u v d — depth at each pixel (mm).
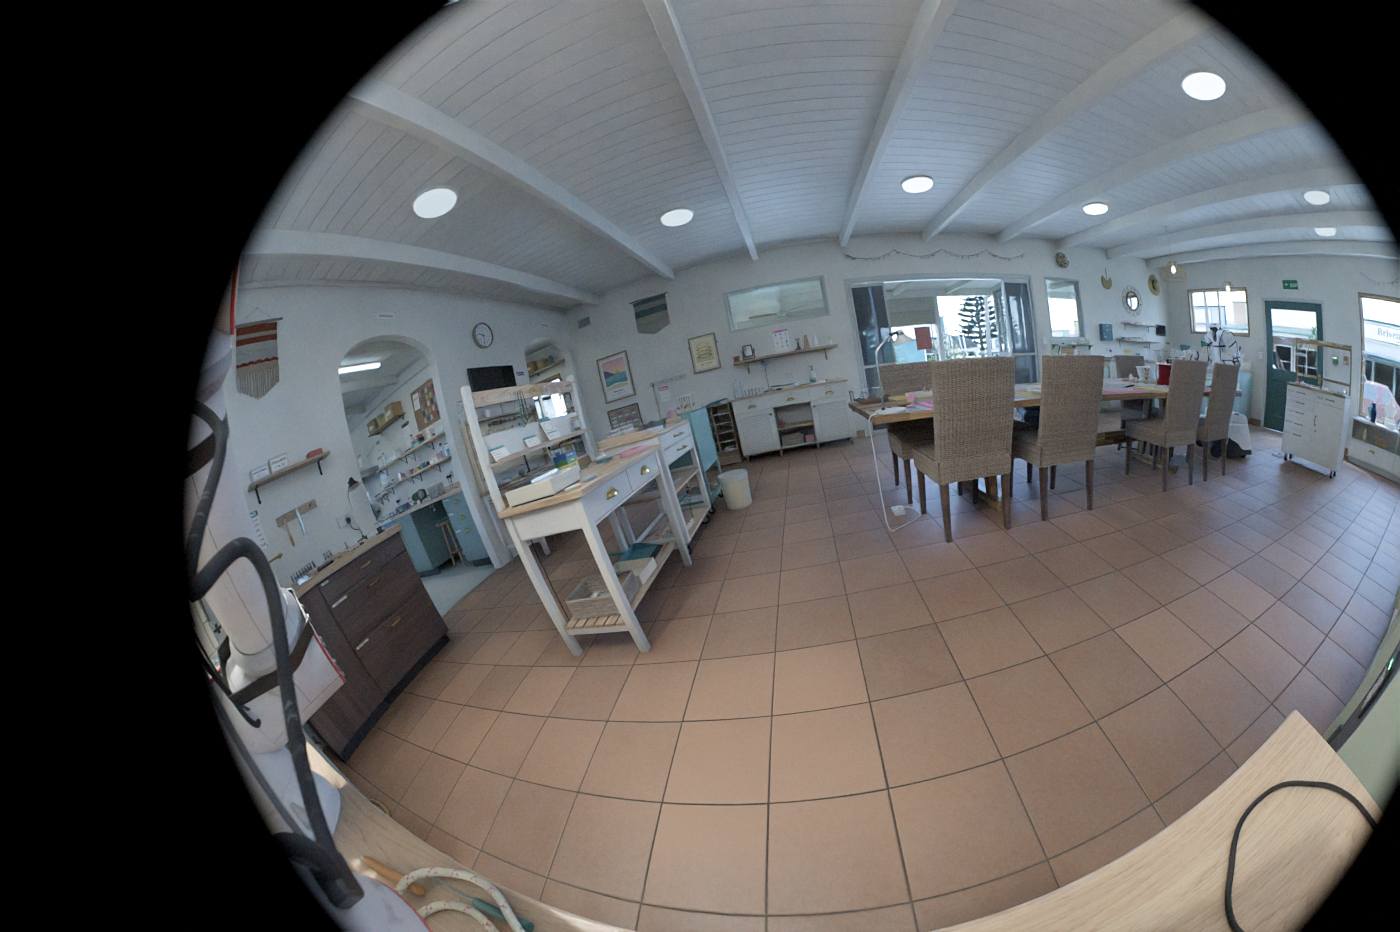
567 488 1222
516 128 777
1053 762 736
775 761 938
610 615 1509
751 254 3914
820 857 642
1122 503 1997
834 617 1571
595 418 4806
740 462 4915
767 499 3260
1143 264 4132
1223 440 1933
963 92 1206
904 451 2459
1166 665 858
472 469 2523
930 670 1186
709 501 2914
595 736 1039
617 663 1432
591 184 1663
